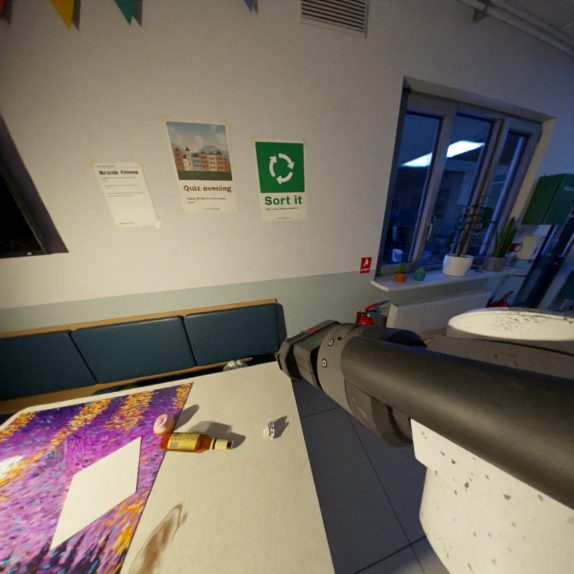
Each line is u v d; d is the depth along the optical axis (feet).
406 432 0.318
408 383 0.221
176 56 2.113
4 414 2.977
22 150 2.090
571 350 0.195
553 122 3.821
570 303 7.792
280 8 2.149
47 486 1.392
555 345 0.204
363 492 2.792
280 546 1.117
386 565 2.115
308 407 4.231
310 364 0.582
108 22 1.859
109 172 2.396
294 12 2.194
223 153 2.630
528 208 4.606
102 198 2.489
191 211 2.826
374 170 3.266
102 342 3.119
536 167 4.226
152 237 2.837
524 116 3.784
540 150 4.109
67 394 3.392
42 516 1.224
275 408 2.049
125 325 3.135
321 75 2.532
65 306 2.905
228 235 3.107
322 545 1.114
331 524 2.484
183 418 1.965
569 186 4.060
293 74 2.455
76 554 1.067
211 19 2.052
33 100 1.950
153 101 2.228
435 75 2.867
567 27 2.871
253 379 2.460
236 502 1.325
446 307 4.885
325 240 3.583
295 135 2.760
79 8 1.759
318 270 3.814
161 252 2.954
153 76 2.135
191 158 2.562
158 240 2.875
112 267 2.860
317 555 1.076
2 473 1.458
